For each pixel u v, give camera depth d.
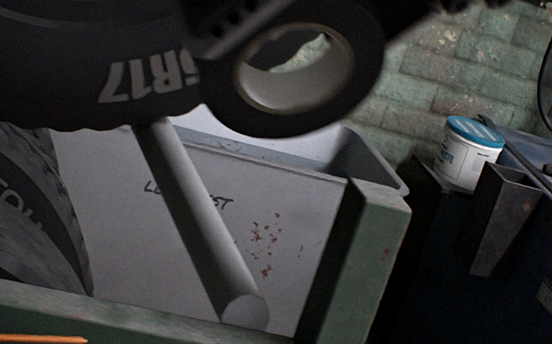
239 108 0.437
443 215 3.280
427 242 3.327
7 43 1.254
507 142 3.128
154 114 1.325
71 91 1.285
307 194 2.837
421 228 3.513
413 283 3.352
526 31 3.388
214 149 2.736
